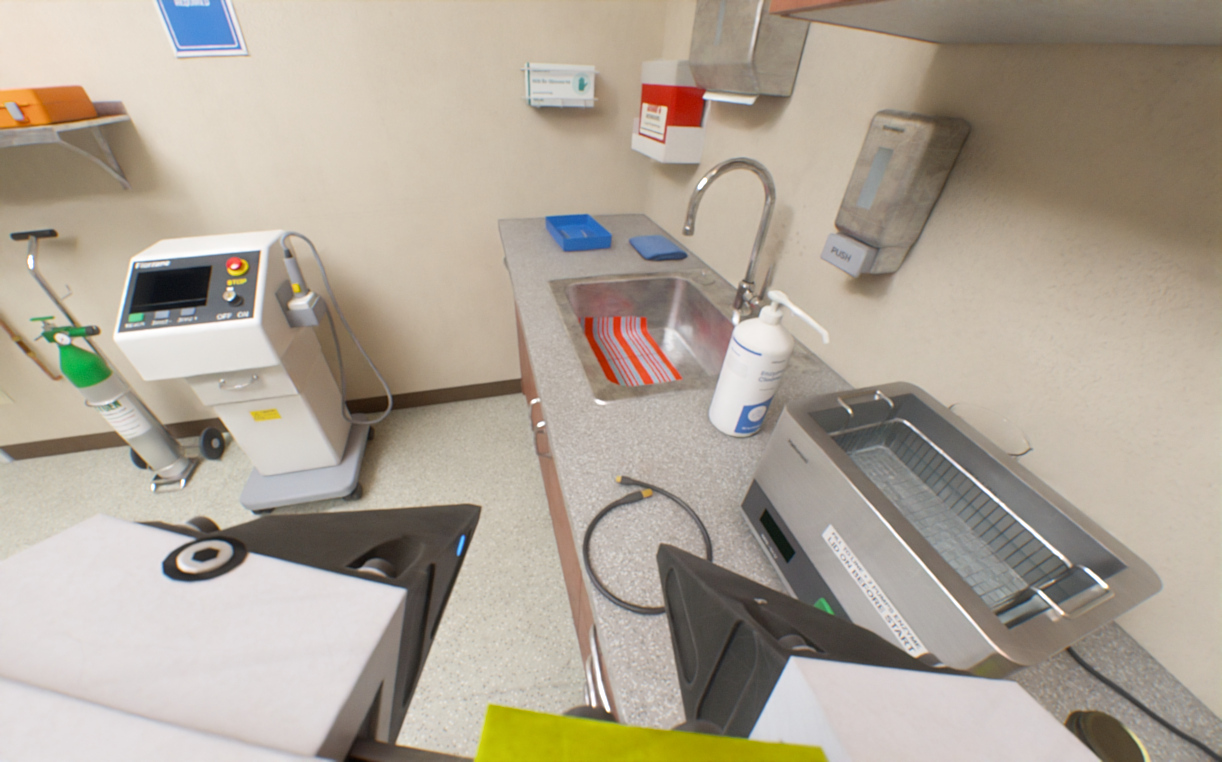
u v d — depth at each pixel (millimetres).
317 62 1122
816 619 76
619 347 1162
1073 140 418
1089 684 375
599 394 729
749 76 788
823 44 725
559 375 774
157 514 1447
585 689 691
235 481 1593
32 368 1397
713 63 872
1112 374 415
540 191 1529
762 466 468
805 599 414
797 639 62
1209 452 348
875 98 647
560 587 1330
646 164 1565
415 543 72
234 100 1119
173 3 952
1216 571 347
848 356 788
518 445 1831
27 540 1317
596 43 1275
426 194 1432
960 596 263
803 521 408
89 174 1117
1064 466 468
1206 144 324
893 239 598
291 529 62
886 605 316
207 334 1002
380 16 1096
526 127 1381
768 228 872
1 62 915
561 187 1540
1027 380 499
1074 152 419
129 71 1009
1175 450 371
